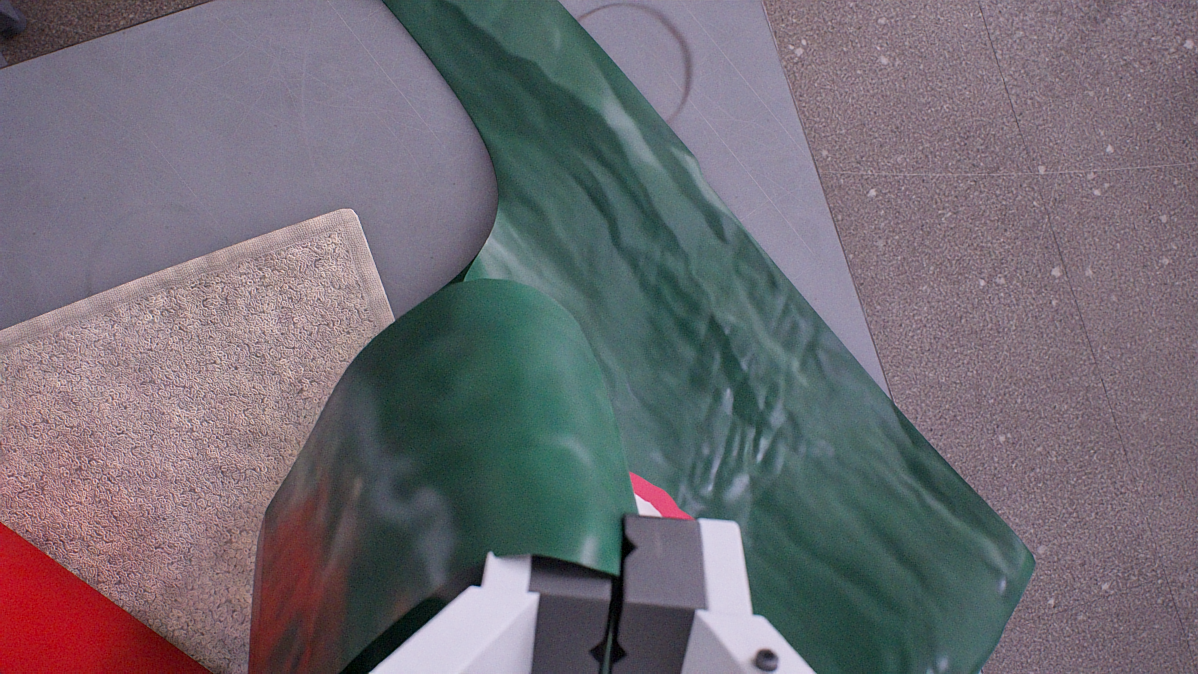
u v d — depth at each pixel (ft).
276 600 0.571
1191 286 3.622
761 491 1.199
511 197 1.161
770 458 1.199
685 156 1.193
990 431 3.604
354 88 1.192
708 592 0.336
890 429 1.197
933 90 3.594
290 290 1.176
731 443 1.198
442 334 0.464
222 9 1.188
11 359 1.169
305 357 1.177
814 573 1.182
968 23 3.596
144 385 1.172
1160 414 3.620
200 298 1.174
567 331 0.477
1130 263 3.616
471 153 1.197
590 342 1.182
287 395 1.177
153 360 1.173
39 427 1.170
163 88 1.186
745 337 1.198
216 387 1.174
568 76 1.186
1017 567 1.139
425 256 1.195
